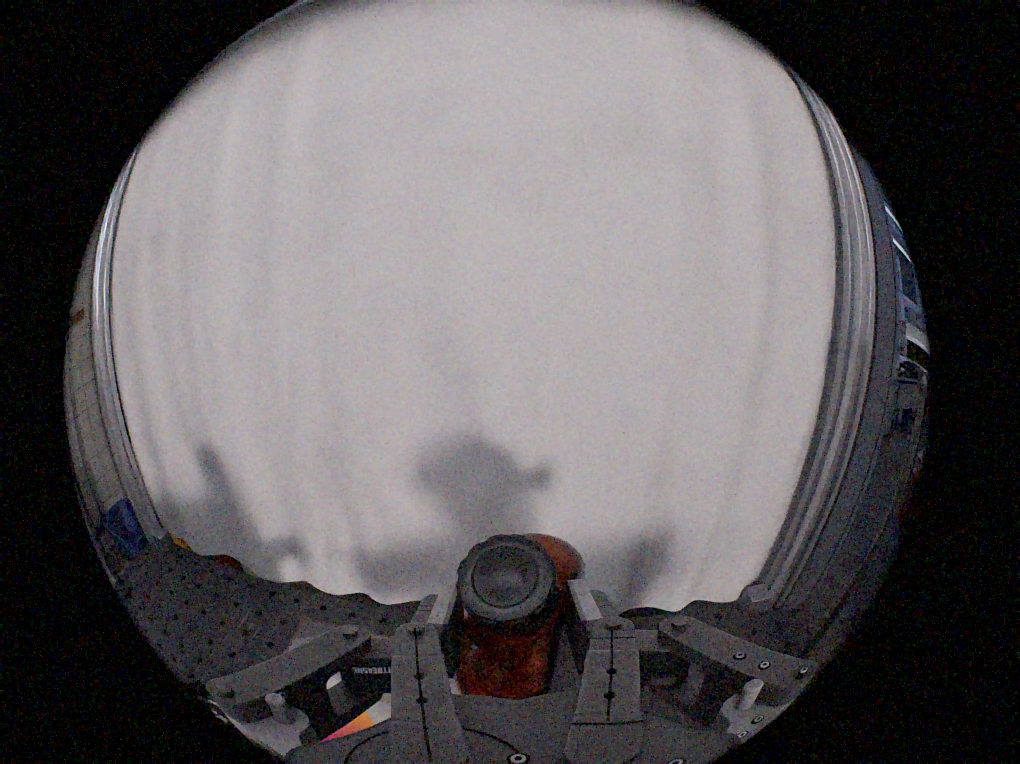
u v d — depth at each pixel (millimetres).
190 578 458
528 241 352
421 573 502
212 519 522
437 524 465
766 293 338
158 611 339
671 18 241
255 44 265
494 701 62
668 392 378
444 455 424
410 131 330
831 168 284
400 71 304
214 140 323
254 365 421
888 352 802
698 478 417
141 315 399
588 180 335
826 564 1082
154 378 432
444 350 387
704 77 276
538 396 401
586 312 377
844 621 871
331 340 400
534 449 420
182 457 480
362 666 80
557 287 370
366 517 459
